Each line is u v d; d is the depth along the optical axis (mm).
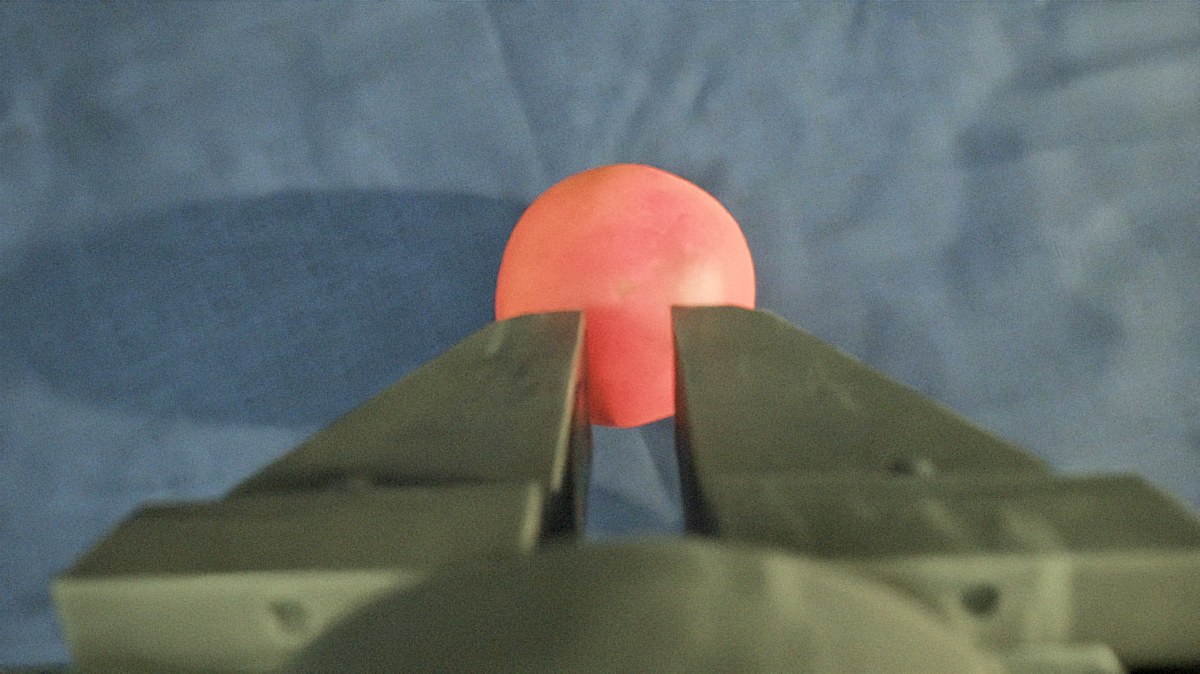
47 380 223
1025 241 201
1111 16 198
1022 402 202
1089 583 57
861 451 87
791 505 65
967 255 202
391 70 213
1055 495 64
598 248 160
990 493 65
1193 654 59
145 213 219
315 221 215
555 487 84
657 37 207
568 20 209
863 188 204
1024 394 202
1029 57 200
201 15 217
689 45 206
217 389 219
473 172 212
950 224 202
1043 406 202
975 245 202
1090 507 62
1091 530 59
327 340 216
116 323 221
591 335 161
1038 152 200
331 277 215
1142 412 200
